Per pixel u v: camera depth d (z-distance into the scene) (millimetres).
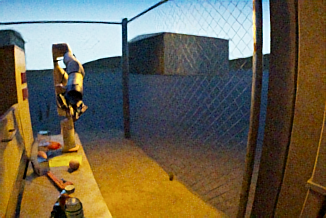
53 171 1089
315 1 778
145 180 2053
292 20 913
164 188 1906
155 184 1978
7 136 823
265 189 1163
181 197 1756
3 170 679
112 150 2818
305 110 913
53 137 1663
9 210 625
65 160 1239
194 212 1544
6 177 699
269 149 1131
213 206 1607
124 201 1694
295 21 900
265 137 1153
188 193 1815
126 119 3233
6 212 594
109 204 1642
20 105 1212
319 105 844
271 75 1079
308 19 831
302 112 929
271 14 1017
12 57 1096
